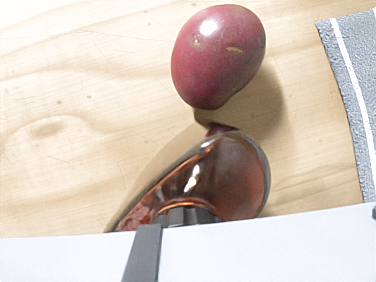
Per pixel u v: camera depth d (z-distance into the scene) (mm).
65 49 291
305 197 305
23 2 286
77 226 305
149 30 291
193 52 230
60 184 301
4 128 296
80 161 299
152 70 294
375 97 293
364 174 299
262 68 295
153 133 298
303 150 301
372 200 301
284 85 296
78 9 288
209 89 239
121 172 301
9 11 287
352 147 302
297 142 301
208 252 51
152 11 289
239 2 289
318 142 301
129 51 292
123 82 294
